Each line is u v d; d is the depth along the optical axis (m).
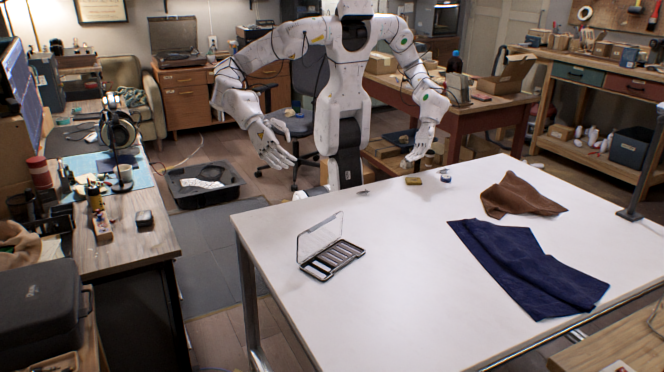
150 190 1.719
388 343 0.995
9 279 1.056
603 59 3.298
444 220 1.468
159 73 3.857
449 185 1.697
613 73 3.203
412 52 1.928
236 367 1.889
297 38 1.600
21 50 1.974
